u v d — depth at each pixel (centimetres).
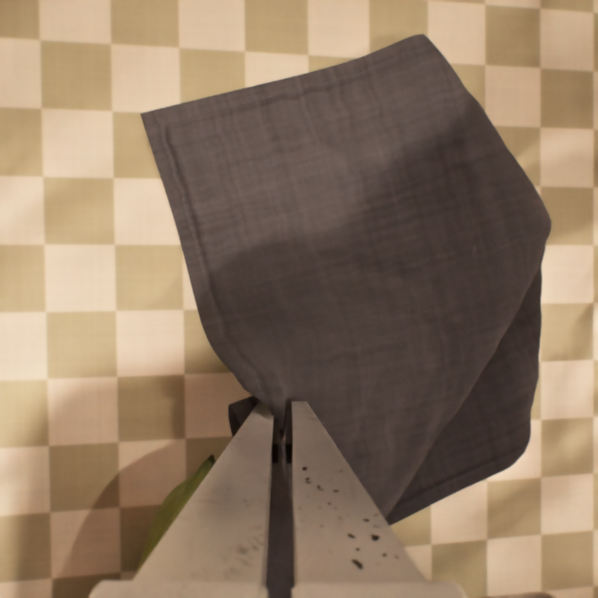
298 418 16.3
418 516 22.7
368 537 10.0
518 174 21.6
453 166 21.5
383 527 10.3
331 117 21.7
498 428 22.5
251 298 20.1
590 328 23.8
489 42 22.8
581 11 23.4
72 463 20.5
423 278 21.3
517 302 20.8
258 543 9.7
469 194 21.4
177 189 20.8
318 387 18.4
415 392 19.9
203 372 21.2
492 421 22.5
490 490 23.2
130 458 20.9
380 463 19.4
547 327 23.5
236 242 21.2
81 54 20.3
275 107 21.3
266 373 17.0
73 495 20.6
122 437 20.8
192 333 21.1
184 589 8.1
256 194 21.3
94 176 20.5
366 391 19.1
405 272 21.4
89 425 20.6
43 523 20.4
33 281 20.2
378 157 21.9
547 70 23.3
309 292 20.4
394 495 20.4
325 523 10.4
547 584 23.7
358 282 21.0
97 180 20.5
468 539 23.1
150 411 20.9
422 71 21.1
